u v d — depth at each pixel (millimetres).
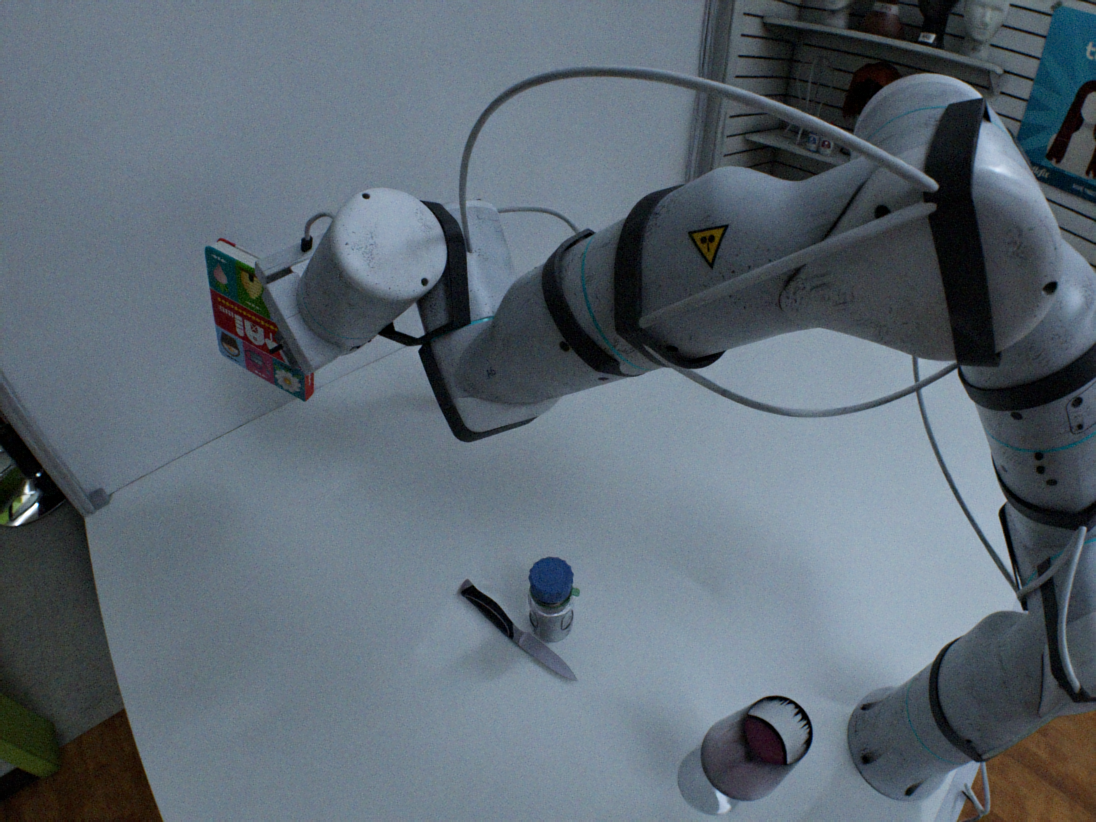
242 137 741
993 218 157
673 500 879
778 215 233
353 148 890
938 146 168
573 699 623
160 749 523
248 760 533
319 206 904
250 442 969
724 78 1601
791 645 670
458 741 578
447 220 429
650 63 1277
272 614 696
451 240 425
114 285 705
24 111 491
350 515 844
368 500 870
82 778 994
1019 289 167
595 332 329
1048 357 232
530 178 1221
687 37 1315
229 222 799
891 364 1199
